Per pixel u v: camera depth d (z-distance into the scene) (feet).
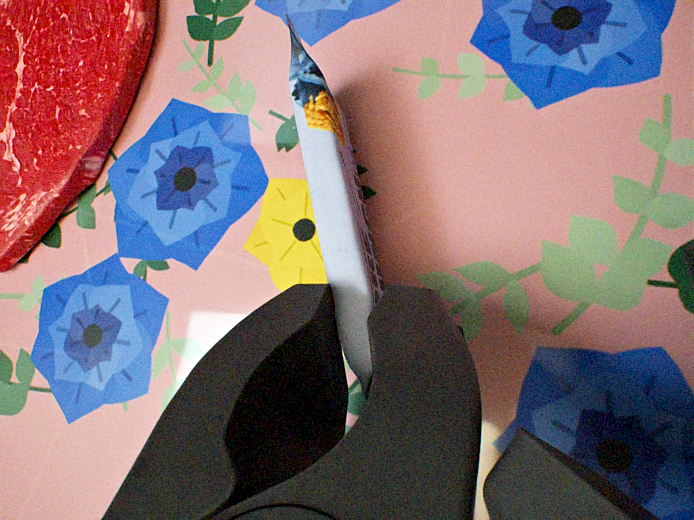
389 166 0.735
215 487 0.278
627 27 0.685
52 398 0.805
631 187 0.638
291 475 0.324
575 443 0.592
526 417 0.612
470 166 0.702
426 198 0.709
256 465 0.368
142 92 0.896
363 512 0.255
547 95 0.694
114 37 0.874
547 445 0.273
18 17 0.957
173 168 0.840
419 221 0.704
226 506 0.274
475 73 0.731
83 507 0.747
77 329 0.821
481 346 0.645
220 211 0.796
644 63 0.668
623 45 0.681
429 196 0.708
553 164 0.671
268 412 0.390
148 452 0.304
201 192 0.814
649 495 0.559
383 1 0.801
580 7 0.710
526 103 0.700
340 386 0.554
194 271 0.785
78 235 0.864
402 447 0.286
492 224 0.676
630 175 0.641
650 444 0.570
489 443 0.617
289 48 0.830
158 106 0.879
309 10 0.837
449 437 0.289
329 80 0.795
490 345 0.643
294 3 0.848
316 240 0.740
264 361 0.374
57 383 0.809
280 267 0.746
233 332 0.414
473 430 0.293
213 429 0.314
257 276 0.753
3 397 0.833
